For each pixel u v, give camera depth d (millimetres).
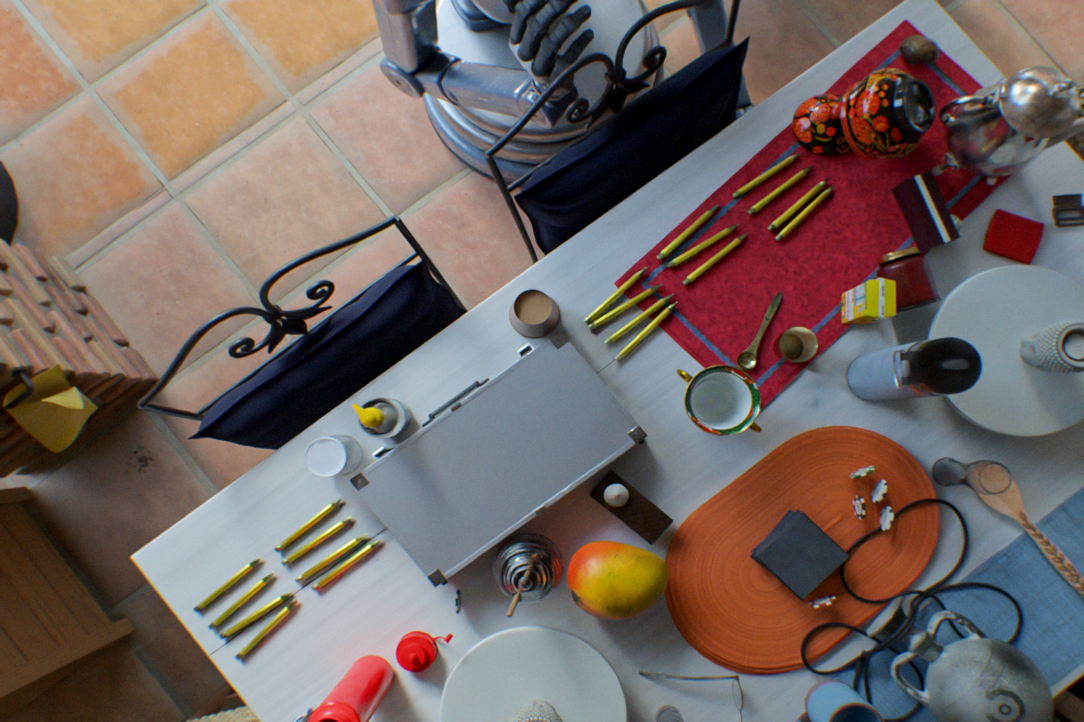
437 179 1981
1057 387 1108
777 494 1148
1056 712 1245
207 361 1950
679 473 1162
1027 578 1149
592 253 1186
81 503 1926
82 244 1972
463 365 1175
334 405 1263
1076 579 1133
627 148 1161
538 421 1104
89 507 1925
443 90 1495
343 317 1146
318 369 1141
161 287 1963
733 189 1189
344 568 1145
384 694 1077
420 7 1260
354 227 1973
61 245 1972
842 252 1181
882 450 1152
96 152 1989
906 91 1068
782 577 1100
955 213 1185
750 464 1163
